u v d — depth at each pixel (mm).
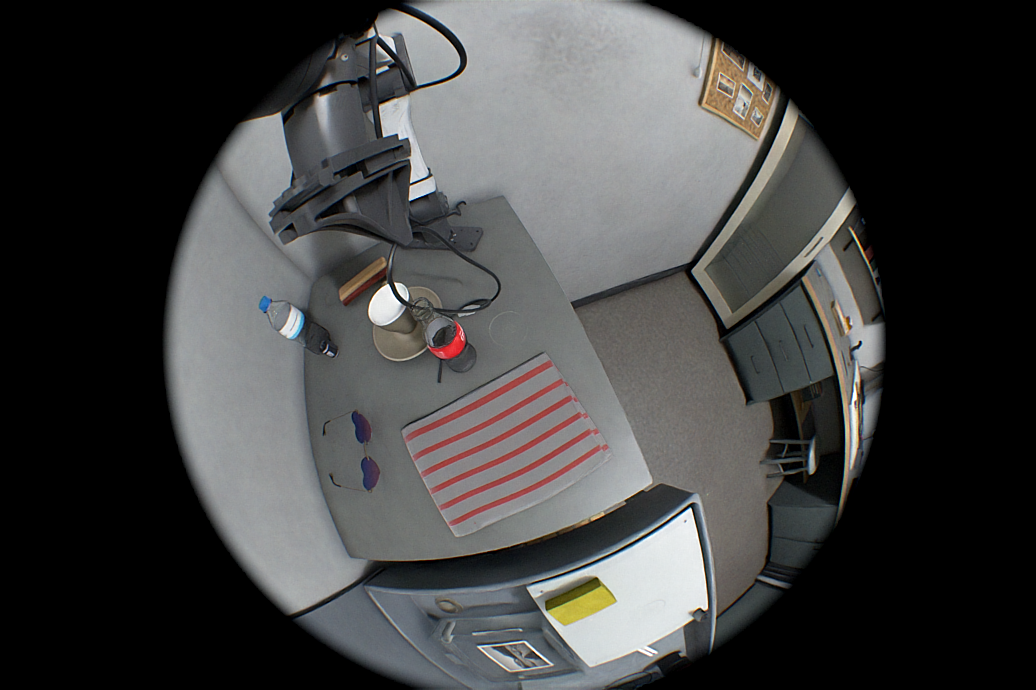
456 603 276
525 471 313
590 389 360
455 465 316
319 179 58
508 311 413
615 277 1264
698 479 1001
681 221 931
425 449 316
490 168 472
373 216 133
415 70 170
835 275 384
